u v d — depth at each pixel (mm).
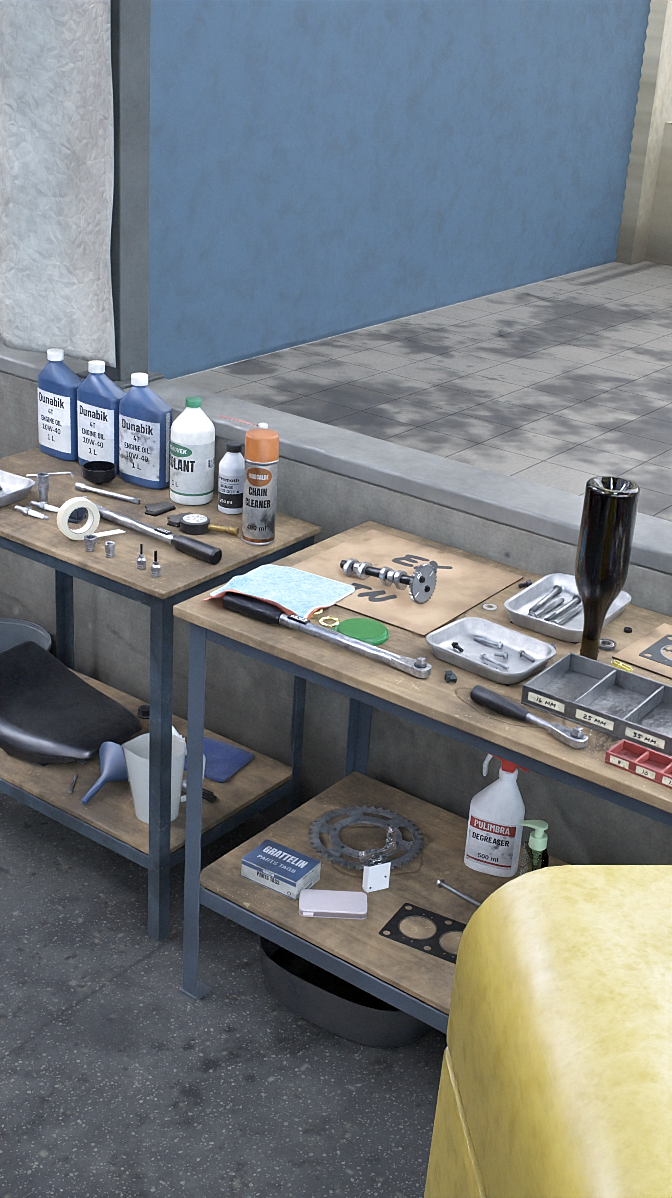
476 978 858
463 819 2866
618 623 2455
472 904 2610
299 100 6680
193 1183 2323
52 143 3074
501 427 6174
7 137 3079
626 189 9578
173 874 3086
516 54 8034
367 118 7132
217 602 2435
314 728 3131
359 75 6970
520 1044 784
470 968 871
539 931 839
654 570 2523
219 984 2770
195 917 2654
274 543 2796
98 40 2901
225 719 3292
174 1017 2678
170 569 2651
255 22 6287
